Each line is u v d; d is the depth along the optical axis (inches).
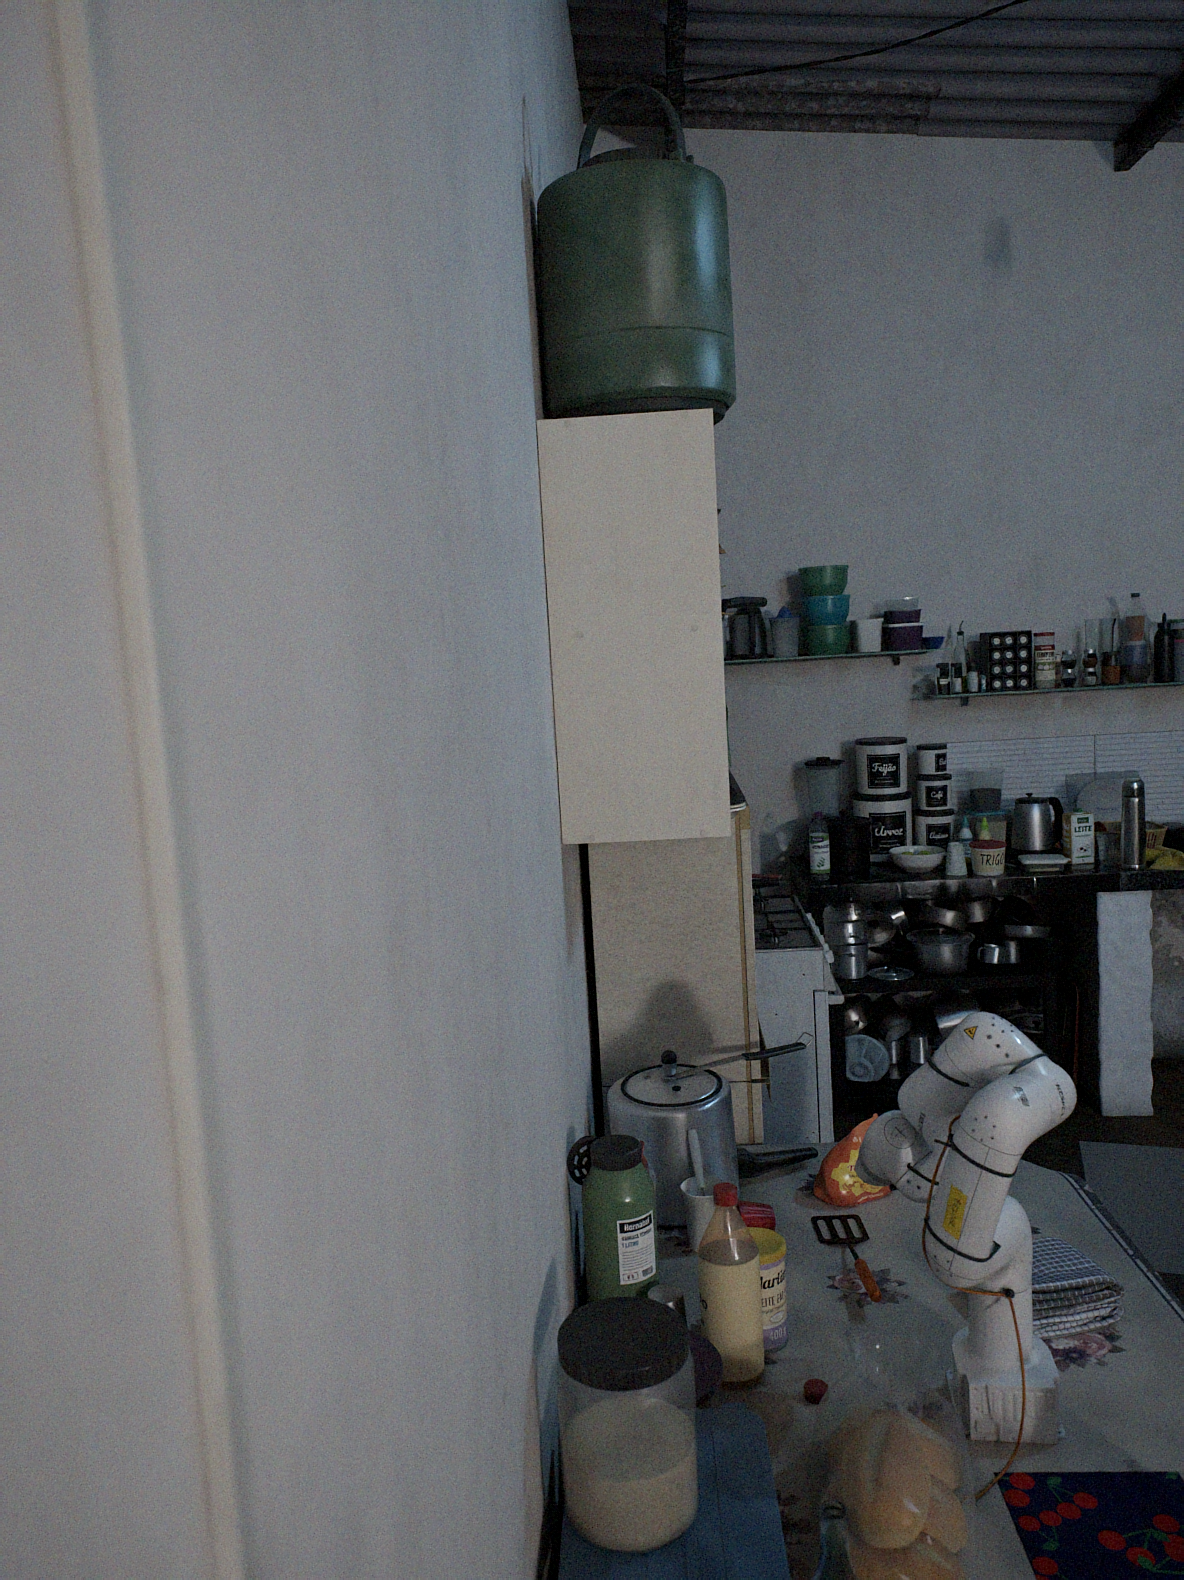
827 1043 145.48
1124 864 171.99
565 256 77.36
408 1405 28.98
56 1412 13.04
